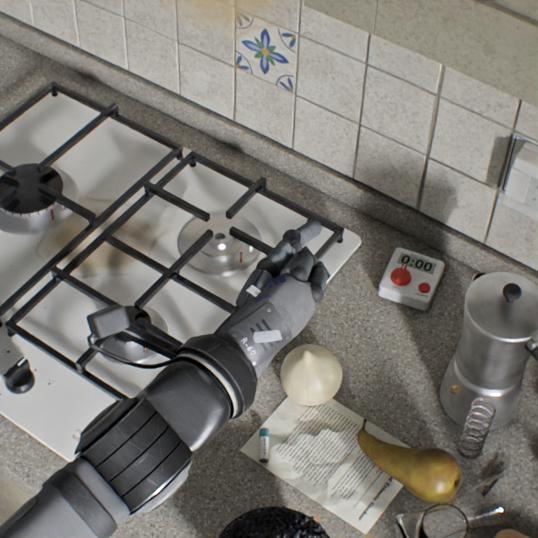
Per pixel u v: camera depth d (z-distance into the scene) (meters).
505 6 0.755
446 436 1.213
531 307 1.104
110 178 1.479
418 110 1.277
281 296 0.748
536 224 1.276
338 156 1.419
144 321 1.256
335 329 1.315
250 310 0.747
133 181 1.476
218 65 1.447
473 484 1.170
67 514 0.639
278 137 1.469
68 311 1.319
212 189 1.468
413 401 1.245
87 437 0.672
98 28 1.555
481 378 1.154
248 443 1.201
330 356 1.214
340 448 1.199
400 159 1.351
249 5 1.335
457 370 1.191
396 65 1.251
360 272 1.379
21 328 1.269
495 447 1.203
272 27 1.336
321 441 1.205
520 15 0.749
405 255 1.372
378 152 1.368
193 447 0.699
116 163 1.500
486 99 1.200
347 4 0.837
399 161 1.354
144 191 1.463
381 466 1.161
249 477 1.173
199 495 1.156
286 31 1.326
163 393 0.697
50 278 1.354
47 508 0.639
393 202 1.409
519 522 1.138
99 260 1.377
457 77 1.206
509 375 1.147
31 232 1.406
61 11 1.583
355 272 1.378
